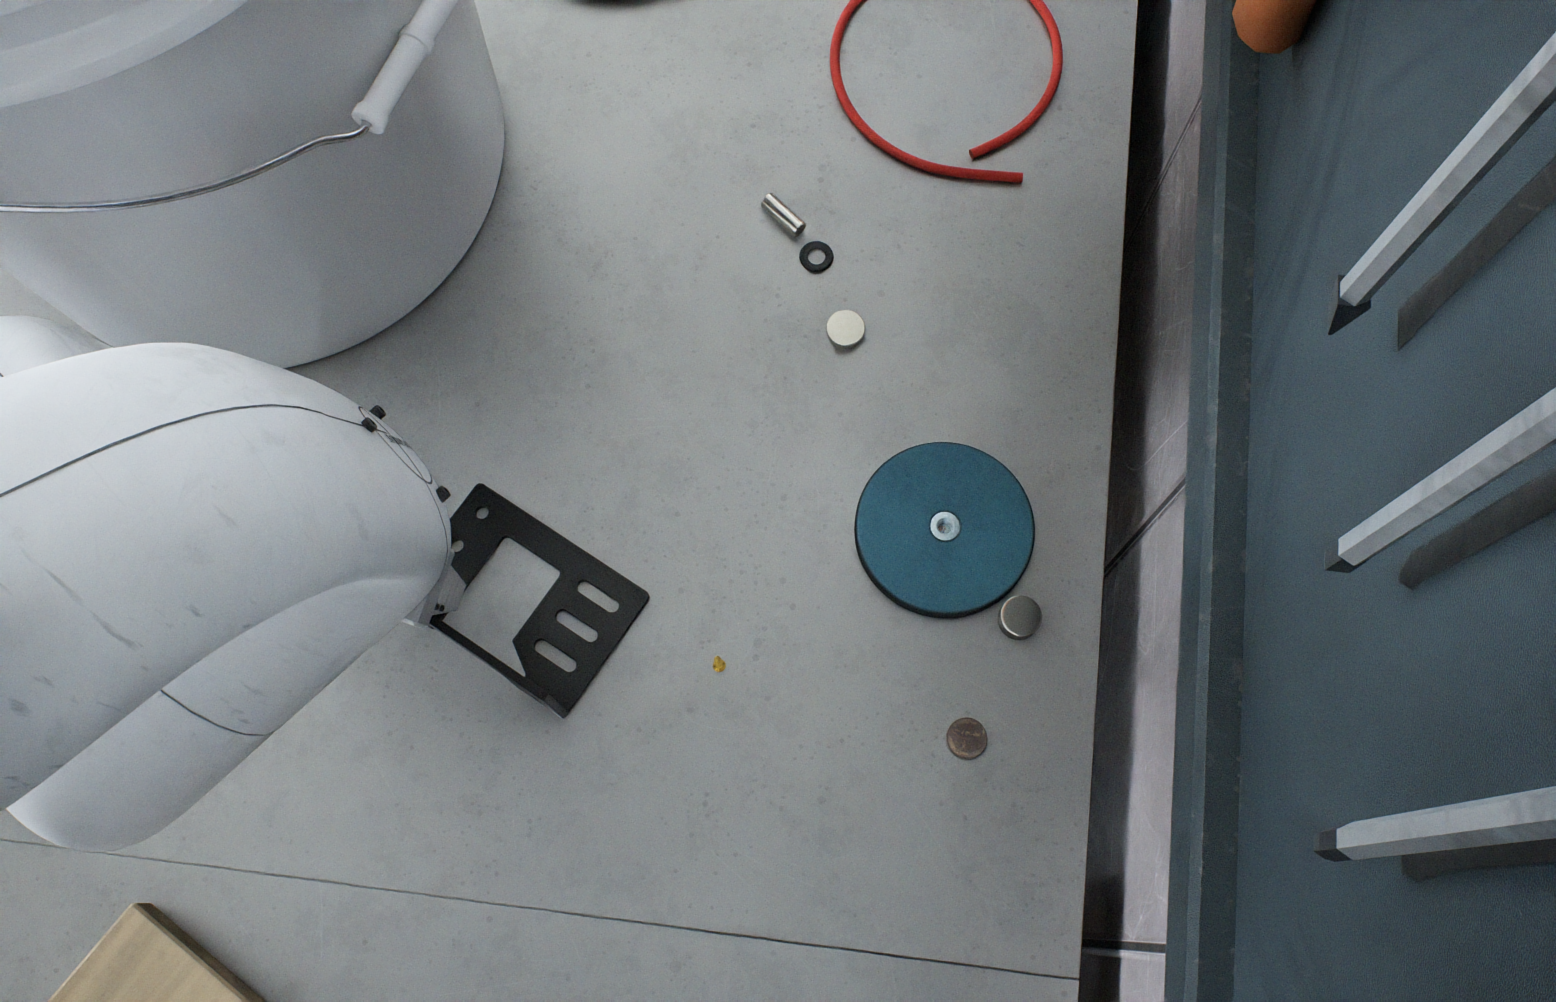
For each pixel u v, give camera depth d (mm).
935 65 755
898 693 650
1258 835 409
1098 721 737
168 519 277
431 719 644
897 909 621
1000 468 676
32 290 640
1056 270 718
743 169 734
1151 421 696
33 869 622
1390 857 316
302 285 622
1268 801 404
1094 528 676
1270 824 399
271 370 345
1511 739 268
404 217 635
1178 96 726
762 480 682
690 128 741
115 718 268
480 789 635
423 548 361
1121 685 692
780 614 661
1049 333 707
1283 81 478
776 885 624
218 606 283
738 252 719
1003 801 636
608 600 662
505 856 626
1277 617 415
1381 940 315
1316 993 350
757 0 766
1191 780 437
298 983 609
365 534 325
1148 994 570
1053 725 647
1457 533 301
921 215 727
